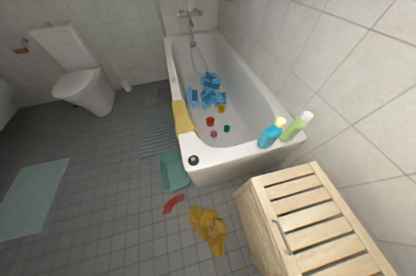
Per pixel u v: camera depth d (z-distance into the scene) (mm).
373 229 483
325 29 490
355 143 482
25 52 1219
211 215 886
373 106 411
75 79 1239
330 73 511
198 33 1513
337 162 563
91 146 1329
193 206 1000
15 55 1276
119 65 1623
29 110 1672
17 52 1201
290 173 545
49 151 1308
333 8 450
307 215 458
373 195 461
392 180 405
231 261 814
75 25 1184
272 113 793
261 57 905
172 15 1361
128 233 910
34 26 1155
